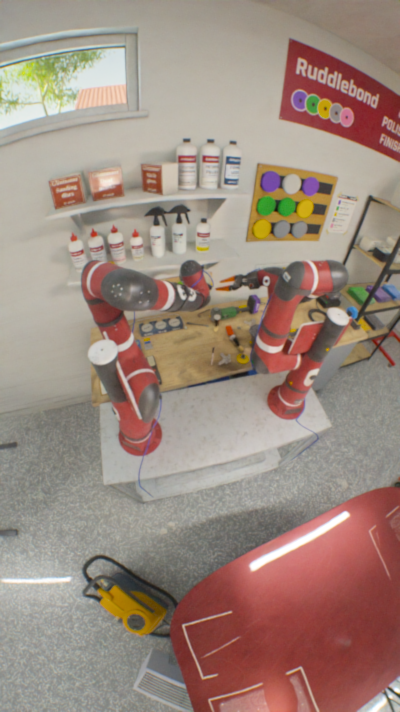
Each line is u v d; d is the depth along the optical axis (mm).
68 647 835
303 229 1405
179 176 898
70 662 759
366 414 2164
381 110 802
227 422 1132
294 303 678
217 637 566
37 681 600
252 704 356
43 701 511
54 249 1079
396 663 364
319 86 710
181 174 887
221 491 1720
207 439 1074
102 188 822
